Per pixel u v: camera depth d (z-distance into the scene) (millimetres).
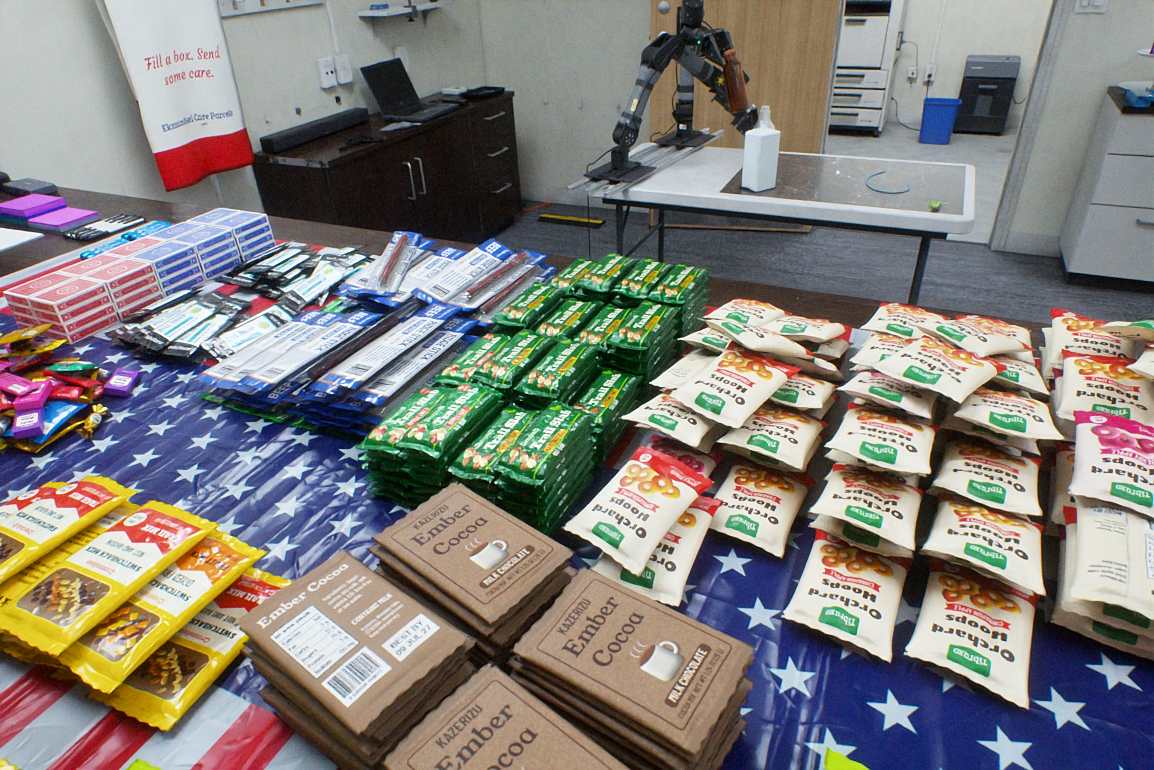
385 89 3506
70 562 676
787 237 4012
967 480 716
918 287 2300
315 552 781
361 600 569
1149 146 2934
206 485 887
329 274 1353
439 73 4071
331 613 560
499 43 4341
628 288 1095
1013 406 742
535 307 1047
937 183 2351
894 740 576
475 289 1134
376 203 3182
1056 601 665
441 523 654
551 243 4083
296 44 3149
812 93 3670
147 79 2394
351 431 943
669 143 2837
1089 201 3133
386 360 944
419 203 3454
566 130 4431
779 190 2357
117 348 1207
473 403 837
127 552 683
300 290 1329
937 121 5438
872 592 670
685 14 2344
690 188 2417
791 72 3642
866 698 608
